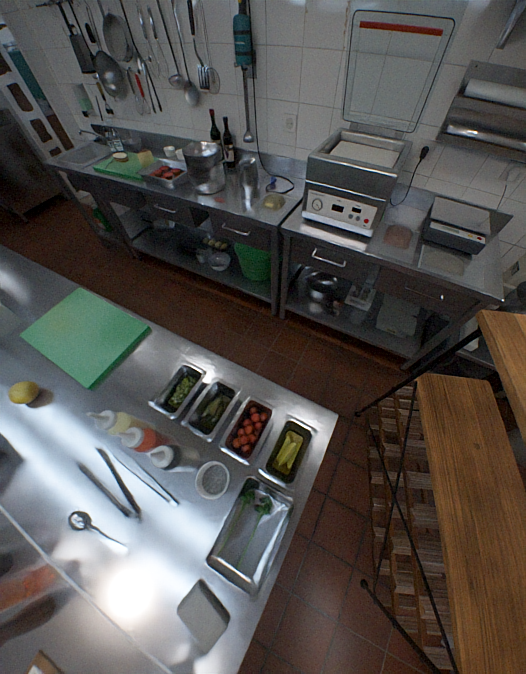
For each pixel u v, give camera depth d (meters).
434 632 0.720
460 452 0.726
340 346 1.779
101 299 0.914
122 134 1.775
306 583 1.073
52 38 1.387
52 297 0.948
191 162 1.190
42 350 0.788
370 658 0.929
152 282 2.143
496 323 0.544
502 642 0.491
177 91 1.358
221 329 1.862
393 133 1.035
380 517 1.214
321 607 1.026
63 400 0.715
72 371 0.746
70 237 2.539
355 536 1.171
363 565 1.107
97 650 0.430
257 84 1.159
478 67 0.783
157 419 0.687
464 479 0.685
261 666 0.920
